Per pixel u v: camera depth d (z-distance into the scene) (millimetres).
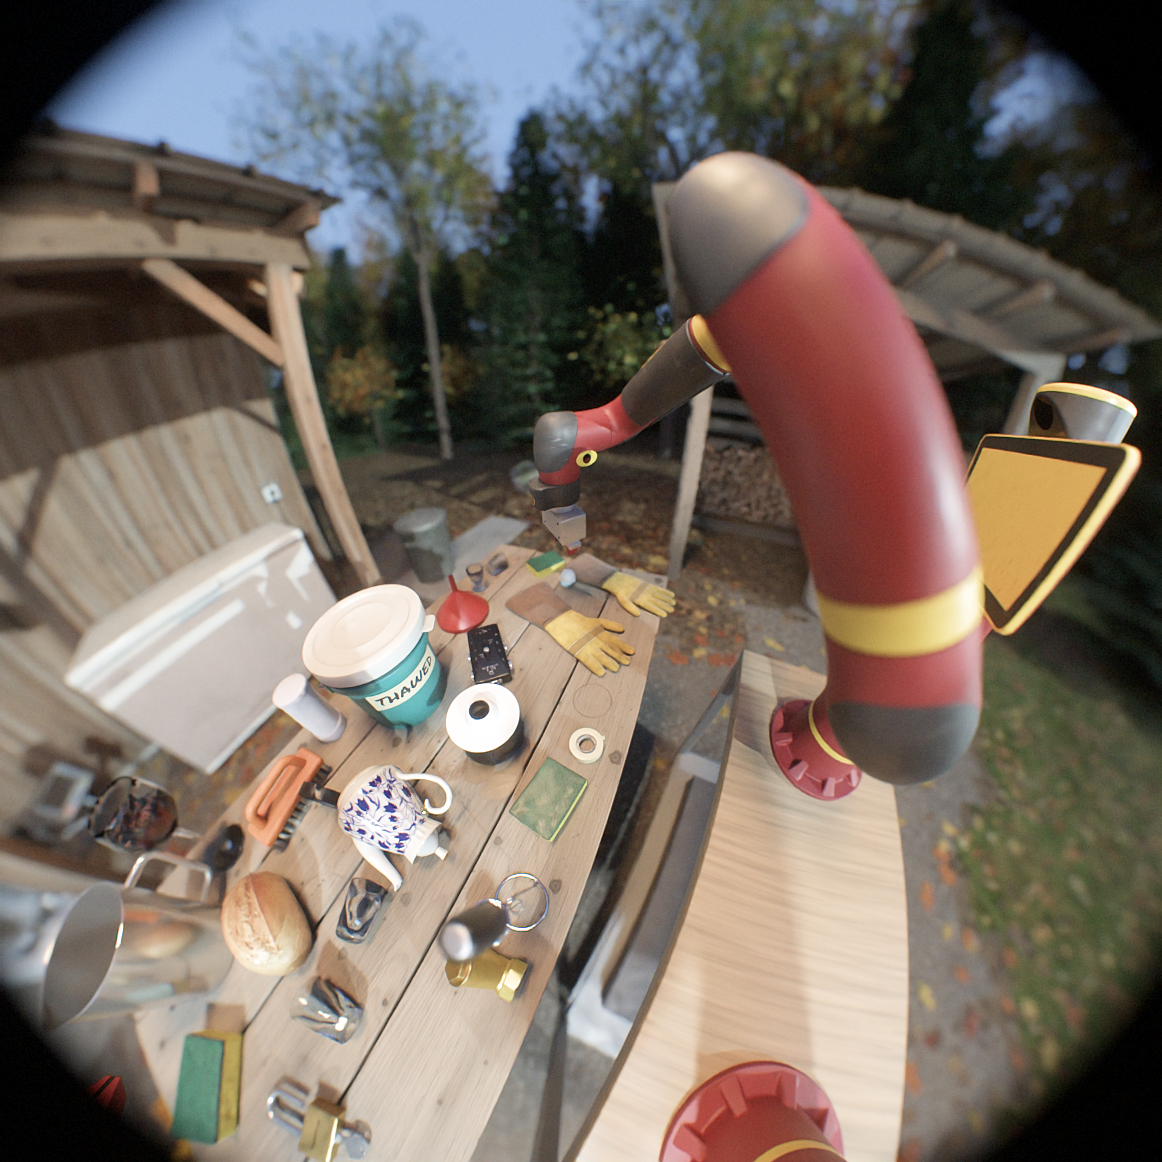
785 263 76
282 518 1400
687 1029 107
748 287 96
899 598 95
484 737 354
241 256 323
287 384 692
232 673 826
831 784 309
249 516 1182
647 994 155
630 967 353
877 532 96
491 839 288
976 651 78
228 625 811
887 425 78
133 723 386
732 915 207
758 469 2798
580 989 350
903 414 73
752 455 2775
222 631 784
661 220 804
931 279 508
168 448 654
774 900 210
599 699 485
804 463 119
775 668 546
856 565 111
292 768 284
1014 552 101
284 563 1061
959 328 547
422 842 235
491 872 252
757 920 195
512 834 296
